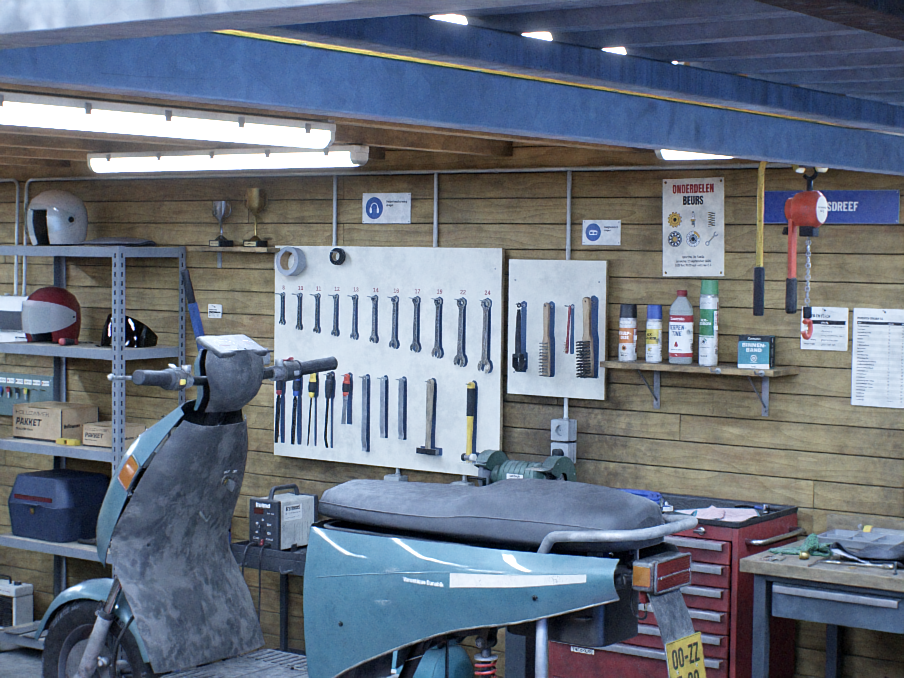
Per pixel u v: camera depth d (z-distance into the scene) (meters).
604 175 6.359
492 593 3.544
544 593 3.495
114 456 7.299
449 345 6.726
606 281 6.315
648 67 1.484
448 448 6.745
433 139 6.181
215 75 1.039
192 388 7.585
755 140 1.616
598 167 6.344
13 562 8.305
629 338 6.163
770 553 5.453
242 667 4.216
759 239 4.672
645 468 6.299
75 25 0.614
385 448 6.923
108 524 4.190
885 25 1.015
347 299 7.010
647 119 1.453
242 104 1.073
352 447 7.019
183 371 4.037
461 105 1.240
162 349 7.476
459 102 1.238
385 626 3.713
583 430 6.445
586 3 1.163
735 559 5.577
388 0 0.538
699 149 1.529
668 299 6.222
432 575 3.623
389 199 6.926
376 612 3.717
